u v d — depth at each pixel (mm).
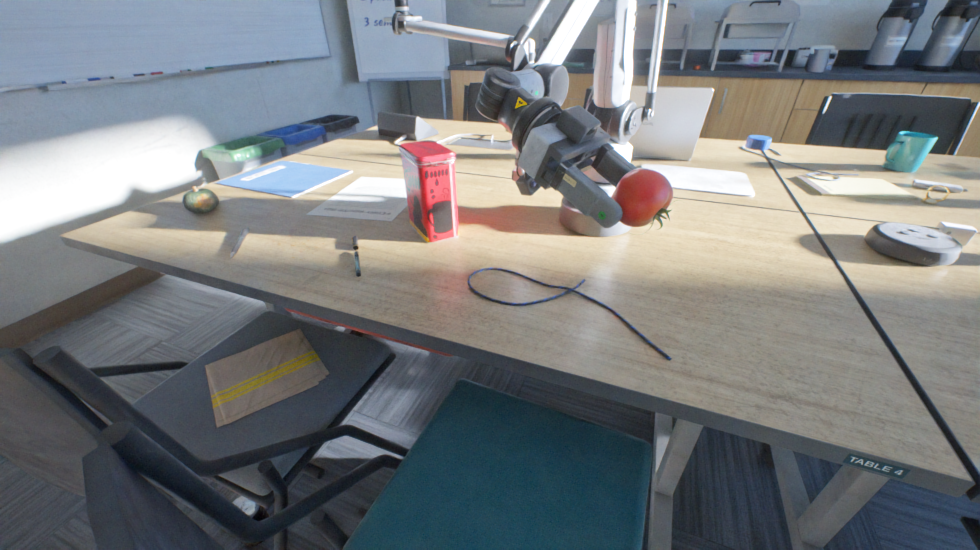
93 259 1835
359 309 615
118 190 1872
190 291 1989
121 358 1589
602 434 733
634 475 666
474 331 567
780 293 636
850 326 565
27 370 360
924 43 2334
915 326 563
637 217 398
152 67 1891
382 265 727
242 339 971
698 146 1391
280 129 2564
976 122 2072
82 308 1829
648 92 722
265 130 2519
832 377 485
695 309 603
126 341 1676
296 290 662
